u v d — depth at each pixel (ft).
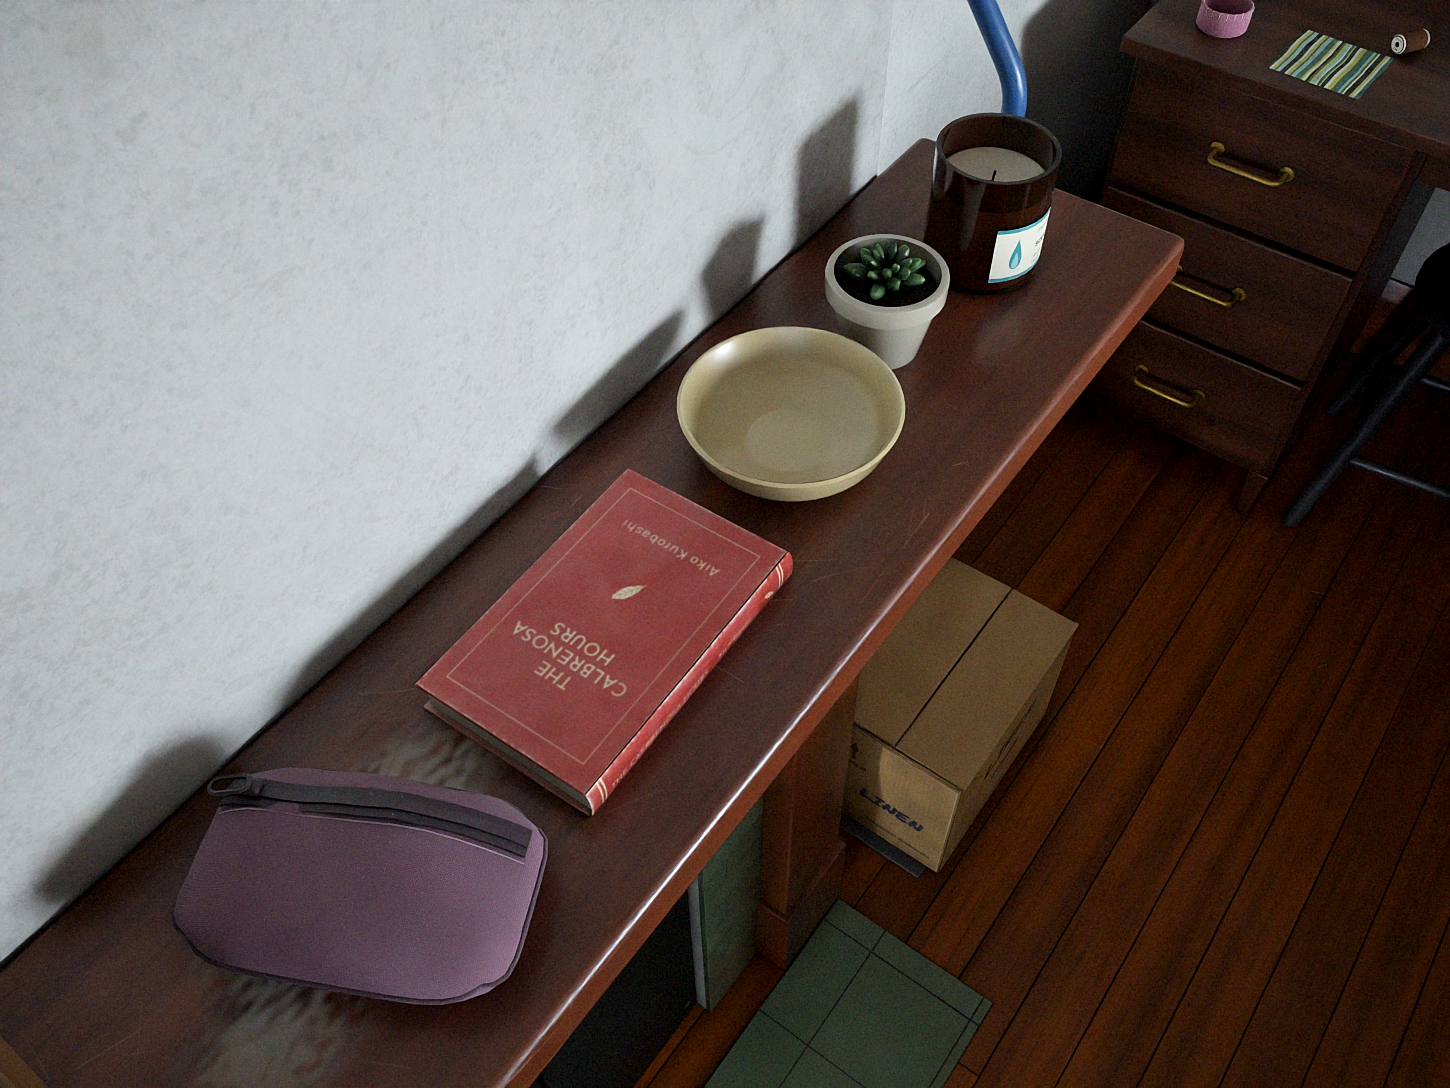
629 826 1.848
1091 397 7.156
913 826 5.597
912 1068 5.226
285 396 1.674
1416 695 6.352
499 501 2.218
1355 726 6.243
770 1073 5.219
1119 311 2.556
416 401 1.902
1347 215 5.565
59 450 1.425
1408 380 6.252
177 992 1.701
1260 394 6.447
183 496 1.609
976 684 5.445
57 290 1.330
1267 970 5.482
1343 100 5.302
